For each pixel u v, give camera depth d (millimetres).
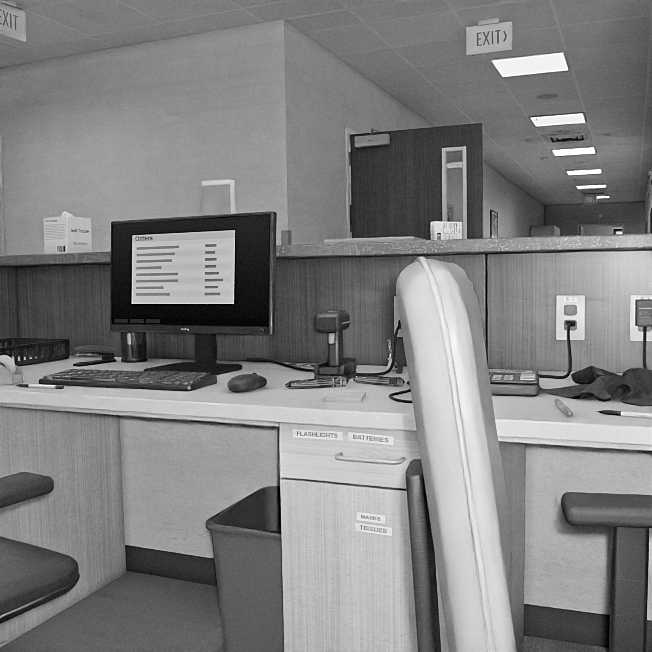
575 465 1934
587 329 1908
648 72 6349
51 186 5764
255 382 1688
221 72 5127
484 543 556
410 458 1420
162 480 2434
